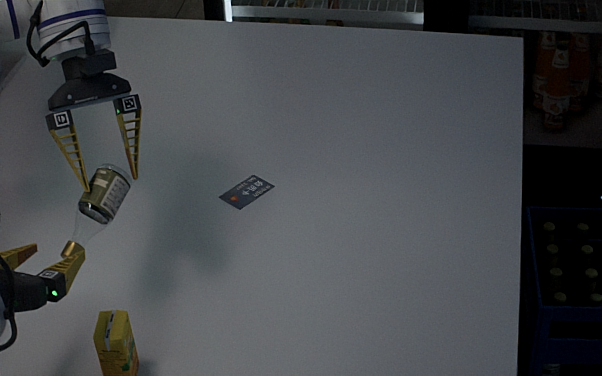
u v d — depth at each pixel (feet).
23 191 5.737
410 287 4.967
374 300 4.905
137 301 4.967
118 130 6.198
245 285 5.030
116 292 5.025
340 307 4.877
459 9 7.755
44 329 4.831
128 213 5.532
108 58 4.198
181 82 6.621
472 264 5.081
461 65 6.647
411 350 4.629
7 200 5.675
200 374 4.564
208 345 4.709
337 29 7.109
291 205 5.528
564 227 8.965
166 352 4.682
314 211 5.478
